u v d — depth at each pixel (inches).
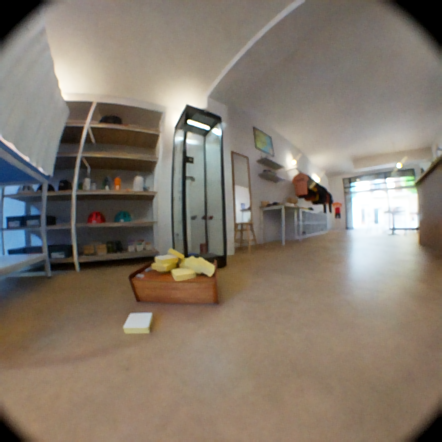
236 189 96.82
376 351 7.39
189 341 15.53
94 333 13.39
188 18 19.06
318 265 43.72
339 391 5.47
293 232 121.48
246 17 18.94
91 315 17.24
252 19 19.55
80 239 50.14
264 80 68.88
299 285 30.64
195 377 9.96
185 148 41.05
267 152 120.83
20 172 16.03
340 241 93.29
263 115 109.71
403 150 90.23
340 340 11.52
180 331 17.50
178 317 21.07
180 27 22.66
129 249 53.41
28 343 5.85
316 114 94.59
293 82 65.77
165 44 29.61
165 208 75.87
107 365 9.11
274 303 24.33
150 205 70.98
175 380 9.35
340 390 5.51
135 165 58.19
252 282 35.87
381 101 48.47
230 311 23.02
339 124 98.49
